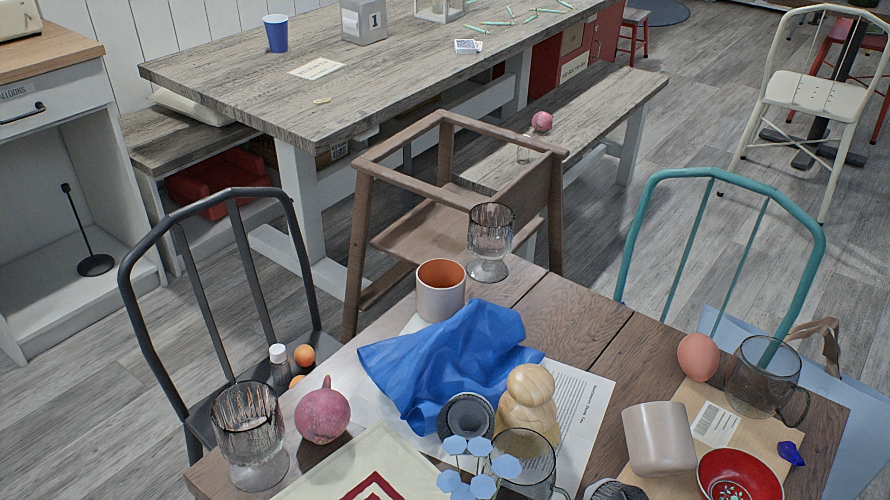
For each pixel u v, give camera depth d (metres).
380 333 1.037
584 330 1.051
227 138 2.183
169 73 1.864
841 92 2.590
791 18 4.826
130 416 1.813
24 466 1.680
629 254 1.472
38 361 1.970
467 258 1.198
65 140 2.169
